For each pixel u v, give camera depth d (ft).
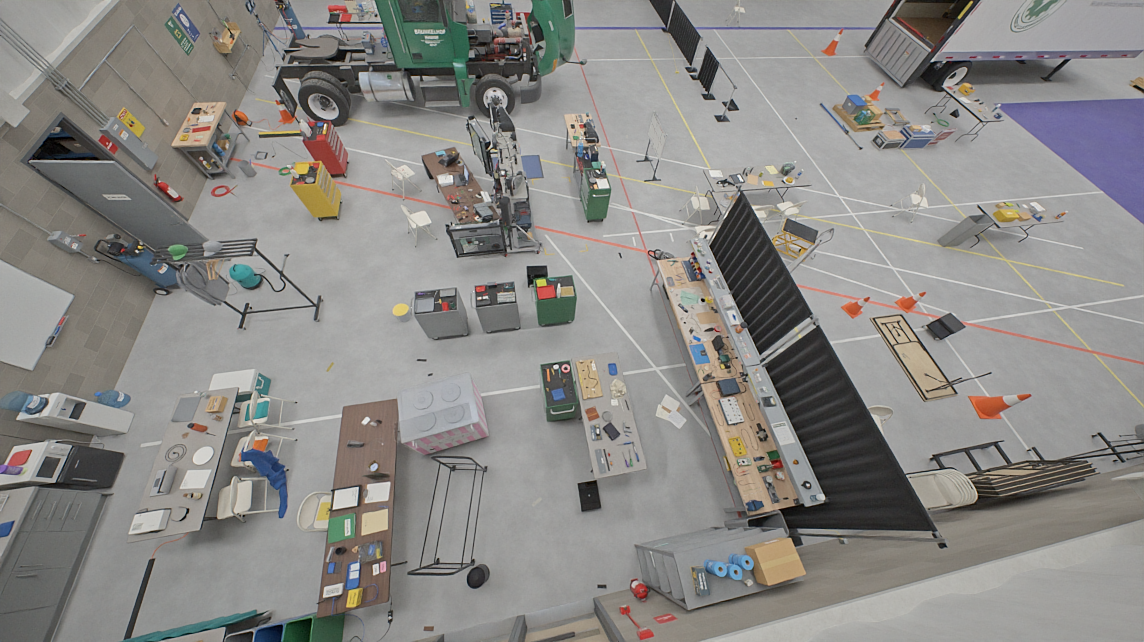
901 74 38.830
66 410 15.542
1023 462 19.109
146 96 22.111
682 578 11.141
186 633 12.462
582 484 17.427
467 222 22.374
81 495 15.050
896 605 9.162
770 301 16.480
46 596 13.626
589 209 25.015
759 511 15.169
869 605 9.121
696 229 24.849
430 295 18.886
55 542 14.070
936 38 37.724
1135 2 34.830
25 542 13.265
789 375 15.918
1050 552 10.026
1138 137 38.285
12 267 15.215
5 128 15.576
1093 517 12.084
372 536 14.095
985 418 21.047
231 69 29.682
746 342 17.231
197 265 17.300
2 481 13.678
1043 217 26.188
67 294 16.959
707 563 11.119
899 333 23.534
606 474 15.820
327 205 23.549
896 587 9.523
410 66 27.366
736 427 16.859
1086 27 36.188
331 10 33.696
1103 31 36.907
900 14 39.589
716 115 34.464
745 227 17.538
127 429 17.458
